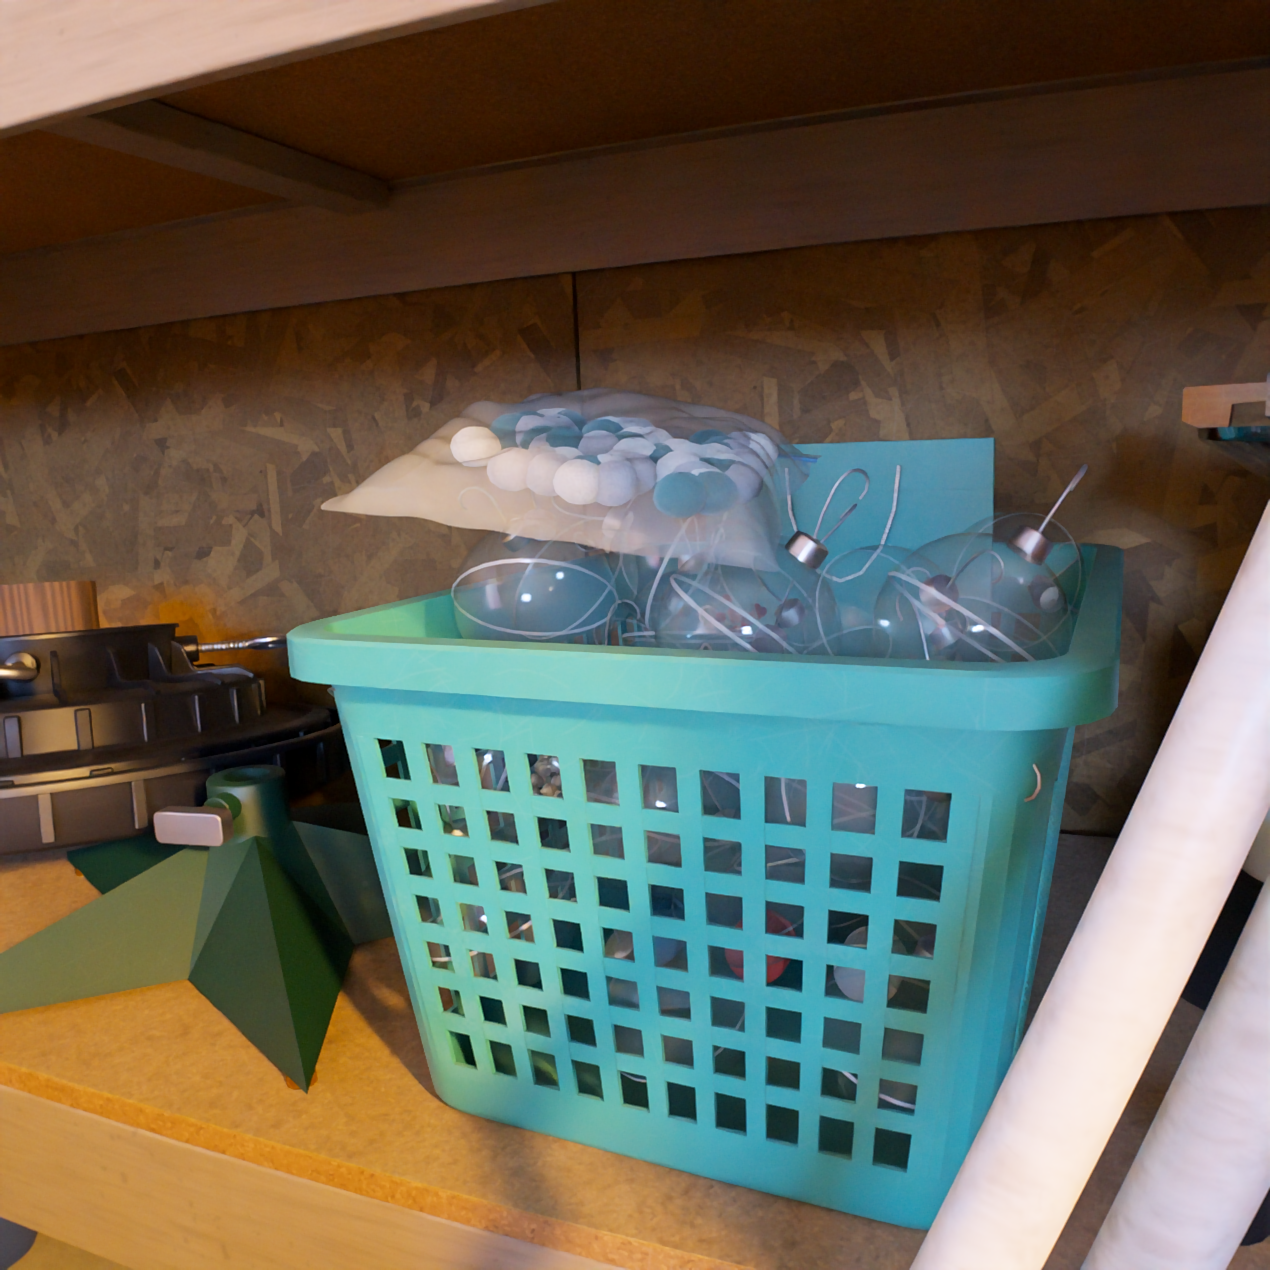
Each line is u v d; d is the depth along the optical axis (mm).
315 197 762
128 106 578
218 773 624
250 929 548
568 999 395
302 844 620
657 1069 386
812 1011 351
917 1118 346
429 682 364
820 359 763
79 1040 508
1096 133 643
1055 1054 194
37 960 542
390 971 572
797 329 766
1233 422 670
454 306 866
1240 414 668
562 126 695
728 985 363
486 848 391
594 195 772
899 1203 358
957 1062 335
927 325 731
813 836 333
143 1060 490
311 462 947
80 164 712
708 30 540
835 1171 365
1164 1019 191
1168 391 682
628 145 739
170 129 607
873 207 701
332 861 620
